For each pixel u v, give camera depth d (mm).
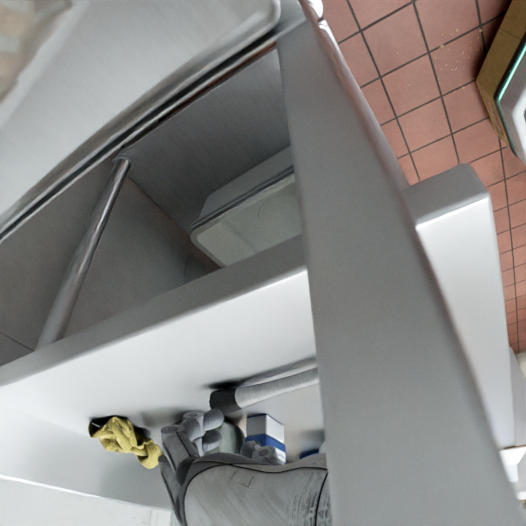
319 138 104
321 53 142
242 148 908
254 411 497
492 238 245
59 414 535
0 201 287
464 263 265
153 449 556
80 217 837
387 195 77
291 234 1081
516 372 2115
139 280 942
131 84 219
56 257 738
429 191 244
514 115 822
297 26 182
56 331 577
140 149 905
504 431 634
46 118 234
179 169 953
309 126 112
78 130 242
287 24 187
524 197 1323
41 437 544
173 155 920
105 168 976
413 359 54
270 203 993
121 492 627
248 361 380
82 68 210
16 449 504
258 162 939
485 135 1132
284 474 155
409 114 1089
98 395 464
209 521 163
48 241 734
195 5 186
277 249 298
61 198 804
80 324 733
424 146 1173
